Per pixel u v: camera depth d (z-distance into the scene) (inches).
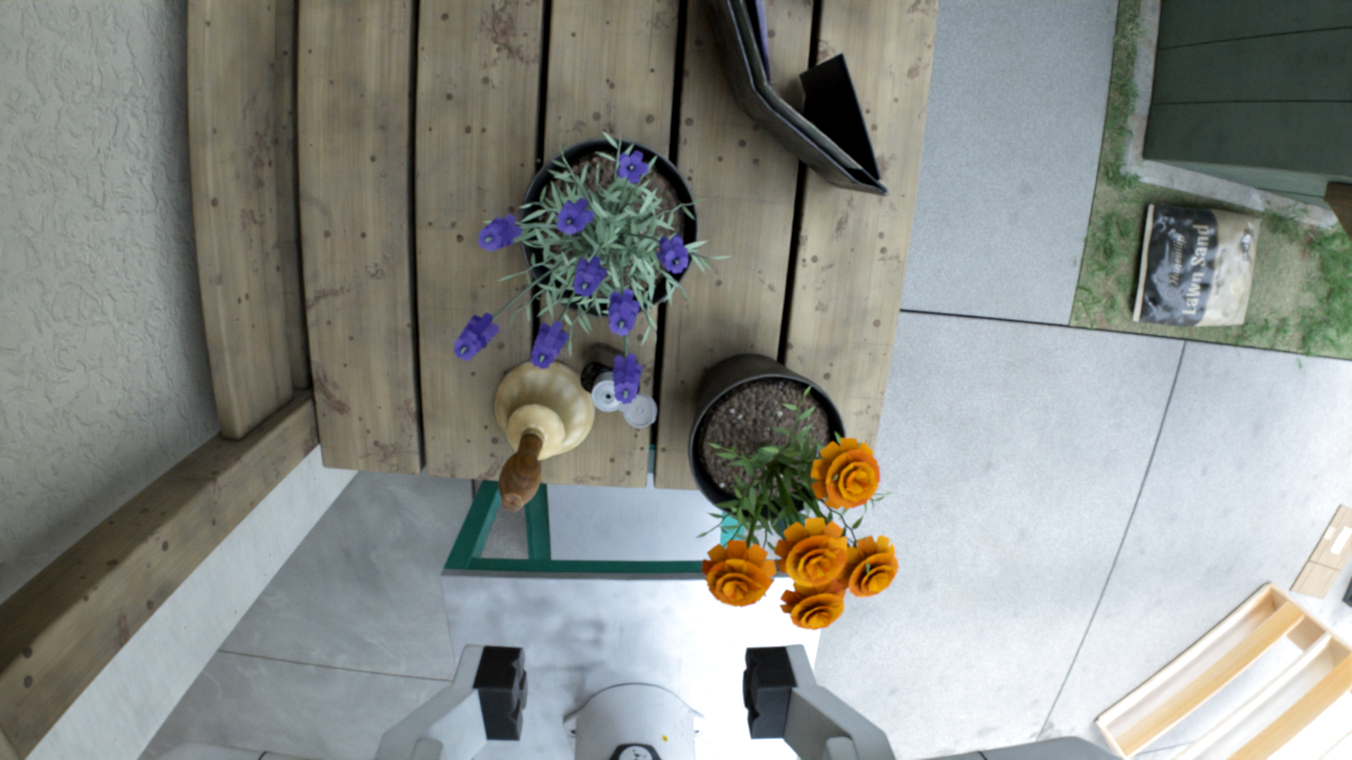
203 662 17.02
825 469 13.23
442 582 28.24
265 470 17.56
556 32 17.25
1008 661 70.44
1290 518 67.24
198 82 13.81
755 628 29.87
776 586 29.11
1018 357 57.60
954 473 61.26
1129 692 74.78
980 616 67.65
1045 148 51.28
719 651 30.23
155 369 16.10
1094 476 62.53
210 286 15.56
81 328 13.03
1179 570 68.11
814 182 19.05
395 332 19.91
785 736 5.83
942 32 47.89
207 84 13.88
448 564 29.00
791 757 33.16
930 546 63.94
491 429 21.11
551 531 46.66
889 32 17.63
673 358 20.64
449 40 17.12
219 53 14.07
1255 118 38.33
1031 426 60.07
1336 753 50.22
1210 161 43.36
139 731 13.68
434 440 21.14
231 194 15.68
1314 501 66.75
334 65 17.12
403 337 19.98
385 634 64.46
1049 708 74.13
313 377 20.24
